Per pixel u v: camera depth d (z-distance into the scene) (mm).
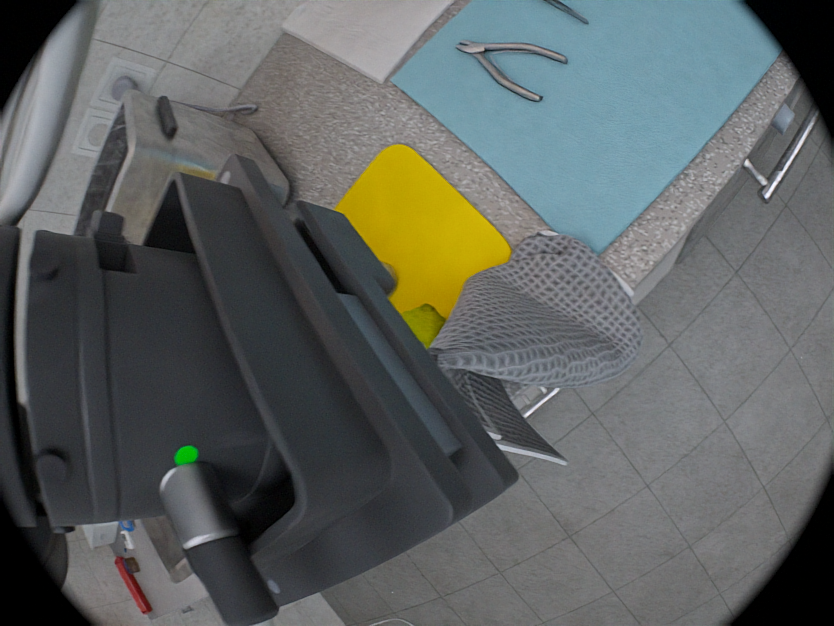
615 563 998
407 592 1394
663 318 1004
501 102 329
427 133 375
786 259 782
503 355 163
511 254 327
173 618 1049
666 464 962
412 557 1390
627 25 262
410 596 1385
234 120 558
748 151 220
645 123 264
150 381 51
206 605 1214
